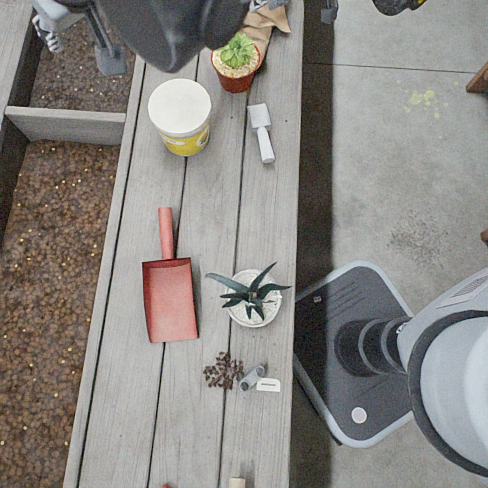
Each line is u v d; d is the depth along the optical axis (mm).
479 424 338
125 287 817
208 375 769
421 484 1511
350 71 2025
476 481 1513
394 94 1986
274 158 881
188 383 765
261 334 790
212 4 226
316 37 2084
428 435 423
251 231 849
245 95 942
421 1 652
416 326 634
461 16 2118
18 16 1009
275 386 762
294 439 1555
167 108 799
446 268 1741
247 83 914
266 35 972
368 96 1984
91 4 361
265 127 891
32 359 873
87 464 727
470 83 1950
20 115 919
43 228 954
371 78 2013
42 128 967
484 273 636
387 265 1746
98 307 794
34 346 884
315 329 1432
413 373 440
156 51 256
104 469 724
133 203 868
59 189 991
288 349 782
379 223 1799
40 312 900
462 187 1847
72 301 908
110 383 765
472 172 1867
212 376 768
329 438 1555
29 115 918
